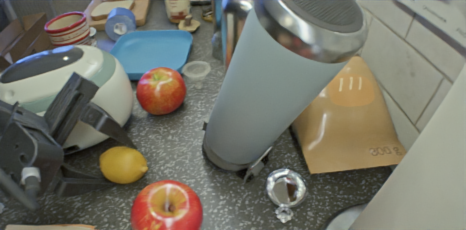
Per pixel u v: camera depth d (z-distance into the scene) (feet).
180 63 1.770
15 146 0.565
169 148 1.241
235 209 1.009
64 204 1.034
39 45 6.331
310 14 0.478
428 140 0.438
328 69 0.532
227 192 1.064
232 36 1.052
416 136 0.959
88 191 0.969
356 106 0.936
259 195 1.050
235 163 0.995
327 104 0.947
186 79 1.646
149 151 1.232
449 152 0.372
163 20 2.317
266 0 0.499
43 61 1.011
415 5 0.847
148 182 1.108
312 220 0.965
